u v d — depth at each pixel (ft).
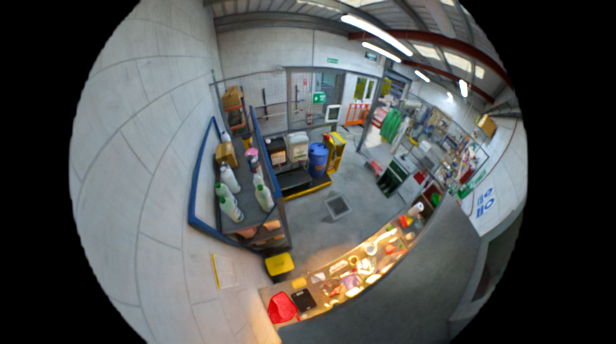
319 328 0.574
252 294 2.211
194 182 1.865
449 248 0.669
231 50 5.554
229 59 5.975
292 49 7.035
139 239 0.459
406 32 3.036
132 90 0.456
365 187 8.817
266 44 6.161
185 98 1.936
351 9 3.167
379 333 0.329
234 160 3.420
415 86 13.920
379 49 5.423
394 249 3.353
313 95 5.995
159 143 1.119
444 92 10.296
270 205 2.591
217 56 5.047
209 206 2.400
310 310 2.269
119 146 0.407
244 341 0.703
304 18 4.981
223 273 1.673
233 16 3.531
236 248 2.933
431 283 0.491
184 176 1.710
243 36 5.126
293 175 7.856
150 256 0.499
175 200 1.293
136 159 0.663
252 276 2.931
